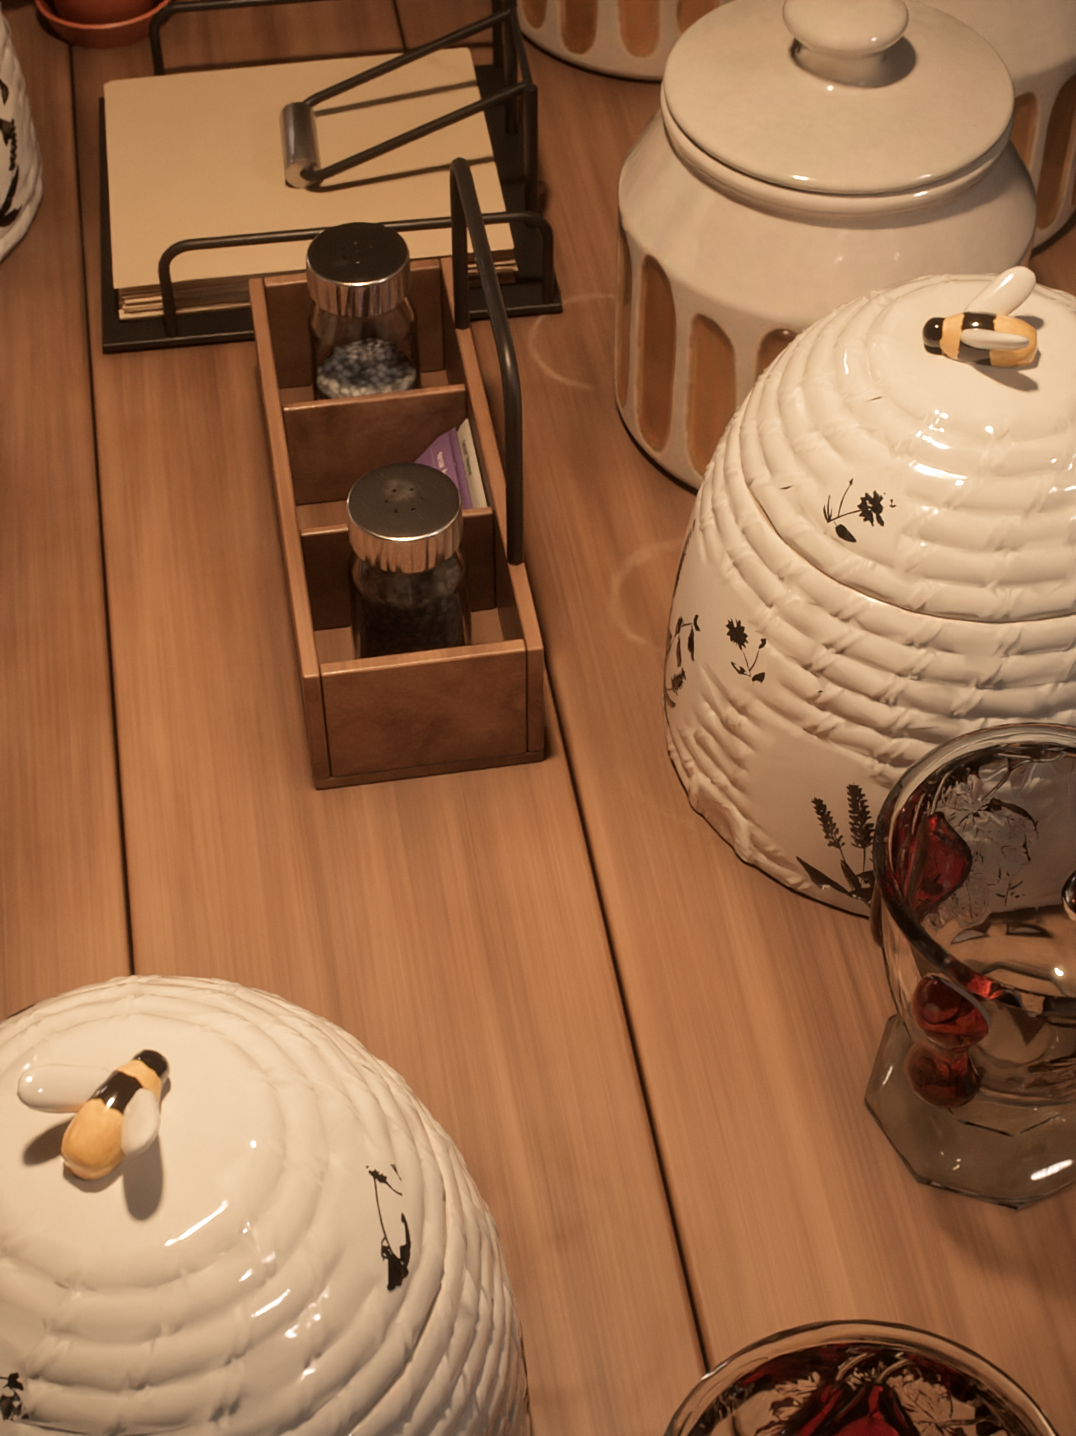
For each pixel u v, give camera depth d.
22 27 1.189
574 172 1.105
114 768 0.880
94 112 1.141
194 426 0.996
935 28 0.904
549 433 0.991
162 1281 0.553
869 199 0.852
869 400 0.747
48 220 1.087
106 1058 0.588
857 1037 0.799
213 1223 0.559
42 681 0.906
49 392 1.011
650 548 0.948
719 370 0.912
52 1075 0.562
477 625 0.914
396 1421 0.582
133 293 1.023
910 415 0.740
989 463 0.731
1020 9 0.967
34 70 1.165
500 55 1.144
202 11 1.196
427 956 0.823
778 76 0.879
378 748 0.858
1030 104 0.992
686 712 0.840
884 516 0.739
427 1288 0.591
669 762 0.877
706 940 0.826
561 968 0.819
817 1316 0.734
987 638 0.741
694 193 0.883
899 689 0.755
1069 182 1.046
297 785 0.872
